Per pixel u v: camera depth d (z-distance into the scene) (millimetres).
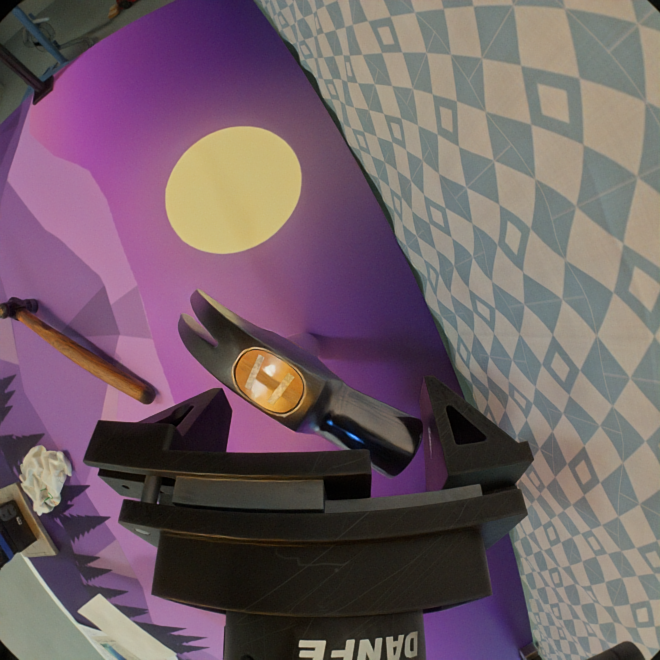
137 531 75
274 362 124
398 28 191
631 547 150
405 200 371
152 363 444
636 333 131
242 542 71
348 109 376
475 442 119
